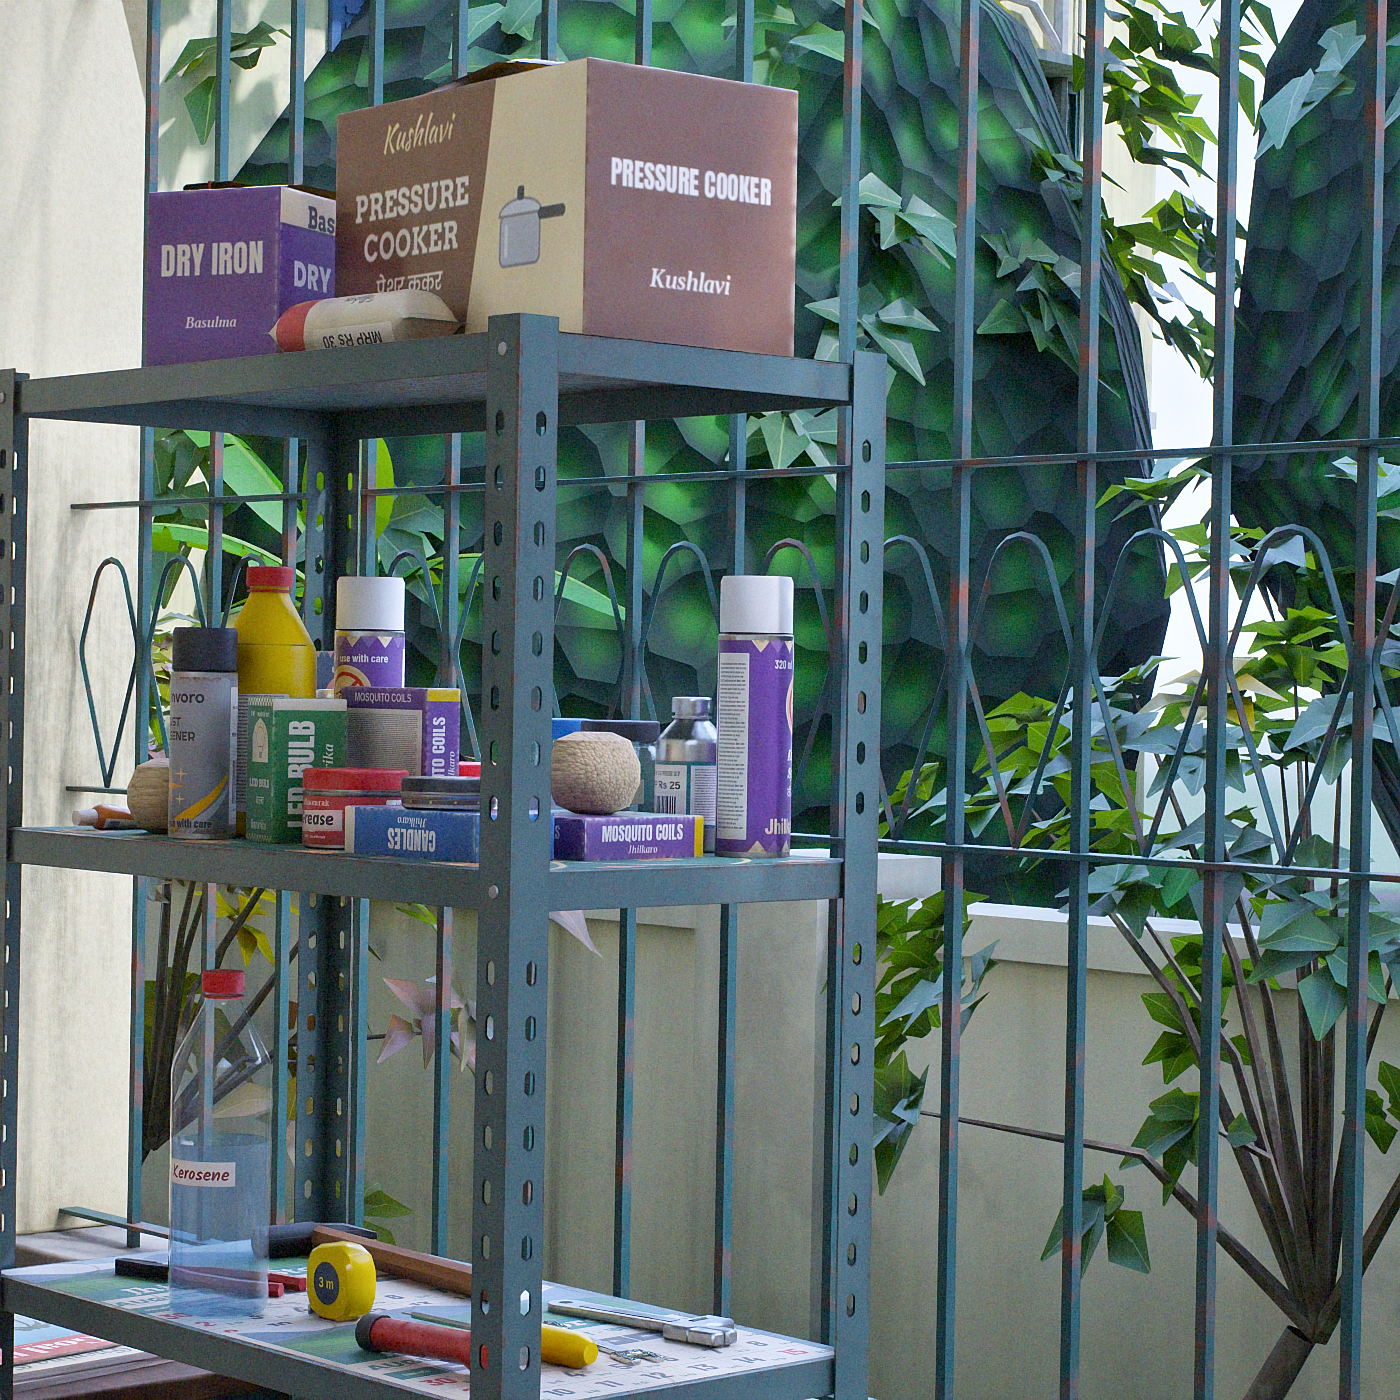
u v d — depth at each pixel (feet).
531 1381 7.511
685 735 8.432
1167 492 11.855
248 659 8.811
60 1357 9.758
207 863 8.355
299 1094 9.863
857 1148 8.220
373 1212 15.450
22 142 11.372
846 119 8.752
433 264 8.358
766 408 8.522
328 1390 7.958
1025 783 11.843
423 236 8.395
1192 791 10.556
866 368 8.183
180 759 8.660
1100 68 8.132
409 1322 8.068
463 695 9.949
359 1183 10.322
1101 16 8.131
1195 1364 7.853
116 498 11.653
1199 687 7.871
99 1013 11.643
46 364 11.452
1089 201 8.126
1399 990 11.114
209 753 8.650
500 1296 7.457
